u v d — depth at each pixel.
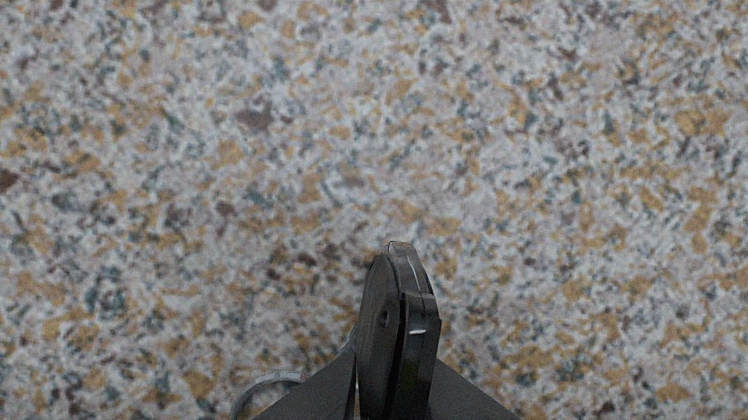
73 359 0.149
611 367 0.157
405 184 0.151
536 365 0.156
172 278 0.149
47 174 0.146
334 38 0.148
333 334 0.153
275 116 0.148
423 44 0.149
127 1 0.145
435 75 0.150
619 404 0.158
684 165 0.155
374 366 0.090
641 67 0.153
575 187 0.154
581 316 0.156
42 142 0.146
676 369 0.158
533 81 0.151
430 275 0.153
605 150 0.154
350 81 0.149
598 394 0.158
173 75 0.146
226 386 0.152
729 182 0.156
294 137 0.149
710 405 0.159
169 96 0.147
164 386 0.151
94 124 0.146
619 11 0.152
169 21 0.146
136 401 0.151
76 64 0.145
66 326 0.149
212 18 0.146
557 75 0.152
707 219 0.156
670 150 0.155
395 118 0.150
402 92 0.150
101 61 0.145
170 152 0.148
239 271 0.150
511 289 0.154
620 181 0.154
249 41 0.147
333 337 0.153
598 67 0.152
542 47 0.151
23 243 0.147
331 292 0.152
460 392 0.102
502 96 0.151
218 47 0.147
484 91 0.151
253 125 0.148
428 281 0.099
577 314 0.156
